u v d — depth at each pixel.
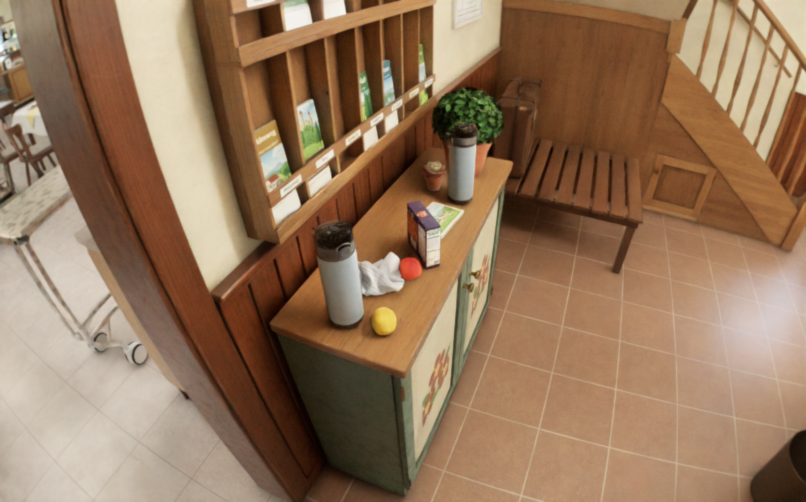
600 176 2.440
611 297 2.207
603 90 2.522
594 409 1.681
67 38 0.391
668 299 2.188
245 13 0.650
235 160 0.750
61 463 1.349
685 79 2.254
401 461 1.209
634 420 1.627
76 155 0.518
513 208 2.878
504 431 1.618
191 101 0.641
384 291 1.025
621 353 1.910
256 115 0.763
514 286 2.278
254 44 0.624
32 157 2.811
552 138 2.862
